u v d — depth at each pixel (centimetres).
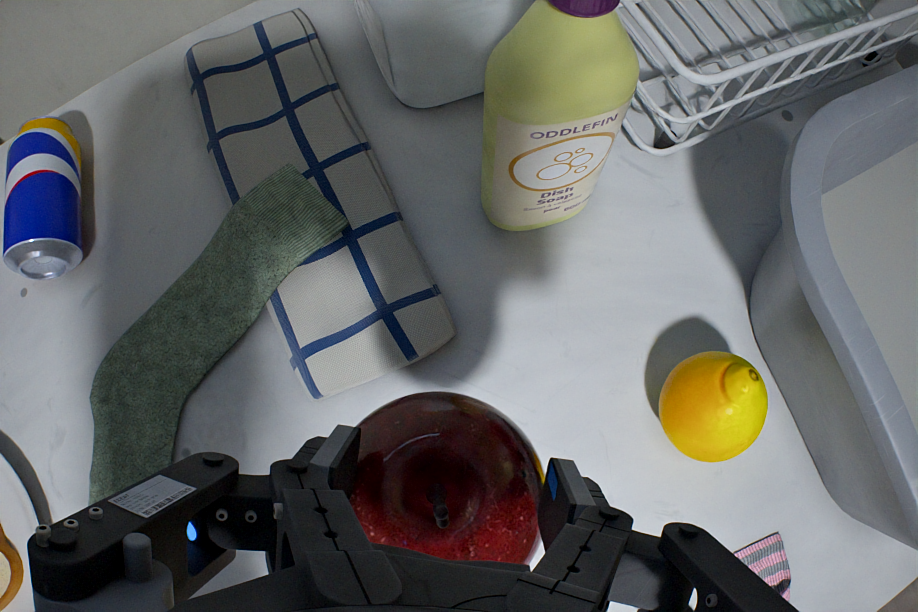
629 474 36.8
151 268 40.8
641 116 43.6
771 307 34.5
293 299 37.9
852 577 34.3
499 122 28.2
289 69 43.5
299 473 12.6
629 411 37.9
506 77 25.6
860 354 23.5
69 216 37.7
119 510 9.0
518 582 8.2
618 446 37.3
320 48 44.5
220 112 41.9
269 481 12.5
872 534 35.0
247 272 38.4
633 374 38.5
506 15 35.7
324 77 43.5
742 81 41.9
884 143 32.7
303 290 38.3
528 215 38.0
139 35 48.7
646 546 12.5
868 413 23.6
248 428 37.8
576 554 9.8
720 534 35.6
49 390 38.3
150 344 38.4
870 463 28.0
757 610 8.9
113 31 46.4
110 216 41.9
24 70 43.9
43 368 38.8
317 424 37.8
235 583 35.0
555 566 9.3
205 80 42.6
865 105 27.1
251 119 42.5
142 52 50.9
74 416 37.9
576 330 39.3
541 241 40.9
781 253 32.0
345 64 45.0
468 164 42.5
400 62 37.9
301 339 37.0
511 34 24.9
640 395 38.1
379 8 33.6
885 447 23.0
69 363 38.9
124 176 42.8
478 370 38.7
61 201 37.2
